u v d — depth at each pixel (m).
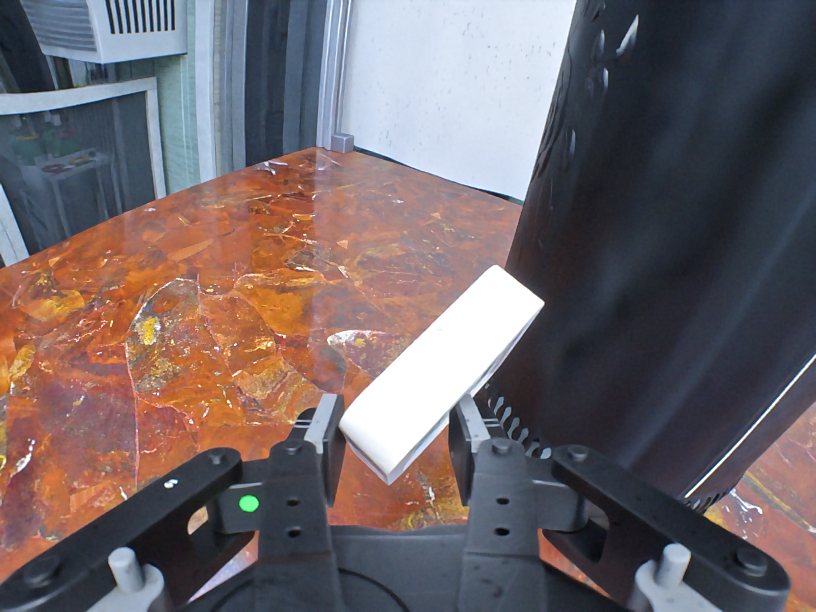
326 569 0.054
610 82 0.135
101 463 0.202
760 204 0.107
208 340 0.295
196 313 0.316
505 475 0.085
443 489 0.231
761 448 0.166
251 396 0.262
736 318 0.127
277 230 0.437
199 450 0.224
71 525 0.170
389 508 0.217
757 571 0.053
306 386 0.276
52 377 0.239
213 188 0.506
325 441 0.111
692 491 0.181
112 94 0.992
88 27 0.779
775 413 0.145
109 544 0.061
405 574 0.064
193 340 0.293
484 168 0.602
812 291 0.110
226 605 0.054
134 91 1.048
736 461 0.167
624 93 0.130
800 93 0.089
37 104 0.834
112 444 0.213
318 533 0.065
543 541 0.210
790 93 0.090
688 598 0.059
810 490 0.247
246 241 0.411
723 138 0.107
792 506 0.235
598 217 0.154
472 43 0.517
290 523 0.068
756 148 0.101
